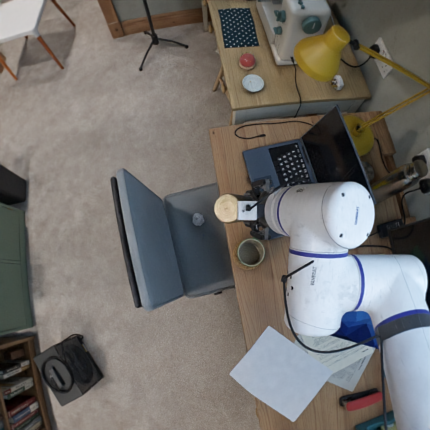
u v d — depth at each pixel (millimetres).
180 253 1191
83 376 1355
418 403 292
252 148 990
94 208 1694
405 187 760
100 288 1600
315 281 420
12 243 1499
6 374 1202
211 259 1184
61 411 1436
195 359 1531
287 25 862
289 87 1045
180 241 1197
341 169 824
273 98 1033
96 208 1694
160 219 1055
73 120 1815
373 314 425
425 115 800
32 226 1665
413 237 722
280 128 1008
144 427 1438
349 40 550
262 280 903
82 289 1596
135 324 1564
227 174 970
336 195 376
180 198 1241
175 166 1753
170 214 1227
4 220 1453
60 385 1183
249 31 1101
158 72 1895
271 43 1054
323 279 417
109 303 1584
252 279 903
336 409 817
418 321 361
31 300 1571
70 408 1444
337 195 375
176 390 1492
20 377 1391
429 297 672
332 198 377
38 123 1812
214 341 1554
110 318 1567
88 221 1678
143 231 820
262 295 893
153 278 796
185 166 1754
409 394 308
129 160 1758
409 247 745
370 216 399
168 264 998
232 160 980
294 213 449
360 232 392
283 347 860
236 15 1121
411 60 791
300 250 436
